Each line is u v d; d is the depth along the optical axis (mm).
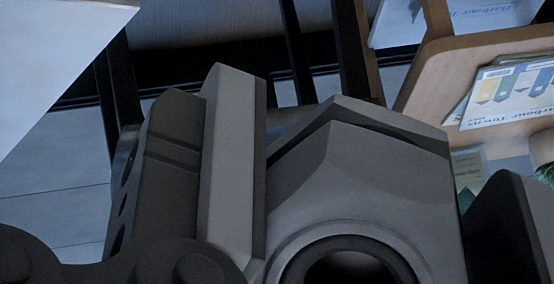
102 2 696
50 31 716
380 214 126
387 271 148
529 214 143
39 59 752
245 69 2423
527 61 1685
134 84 1696
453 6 2039
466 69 1698
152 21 2280
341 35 1782
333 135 137
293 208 127
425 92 1759
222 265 109
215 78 138
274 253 129
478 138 2036
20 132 867
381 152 137
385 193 126
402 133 147
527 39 1632
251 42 2446
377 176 129
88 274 107
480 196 156
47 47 737
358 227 126
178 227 118
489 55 1661
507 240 144
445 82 1734
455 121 1902
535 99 1852
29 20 697
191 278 103
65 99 2361
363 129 142
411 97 1769
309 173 129
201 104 138
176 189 123
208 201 118
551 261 137
